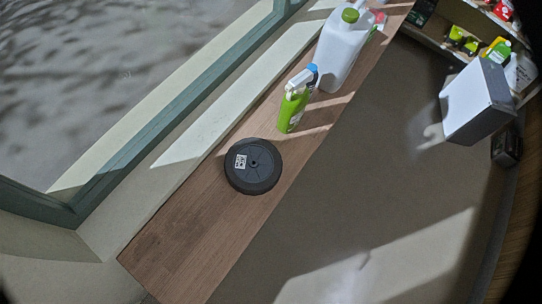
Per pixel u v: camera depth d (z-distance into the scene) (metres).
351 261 1.296
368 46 1.045
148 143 0.740
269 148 0.775
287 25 1.038
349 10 0.680
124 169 0.711
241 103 0.863
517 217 1.199
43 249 0.447
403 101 1.754
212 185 0.767
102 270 0.648
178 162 0.764
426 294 1.221
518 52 1.401
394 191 1.467
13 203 0.443
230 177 0.730
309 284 1.244
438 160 1.563
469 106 1.421
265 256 1.298
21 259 0.366
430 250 1.321
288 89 0.624
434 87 1.825
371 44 1.051
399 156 1.567
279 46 0.984
